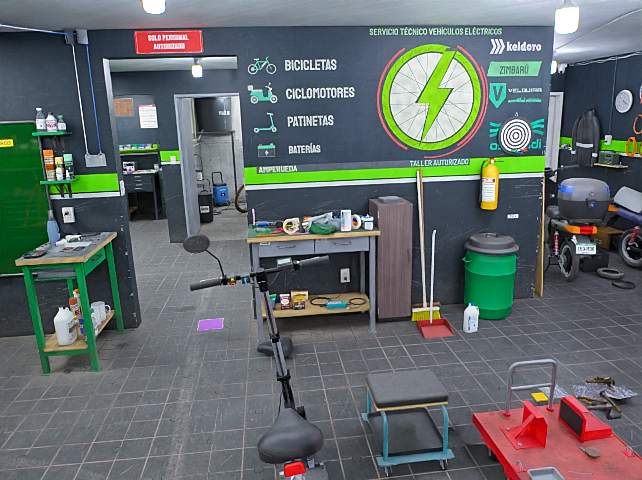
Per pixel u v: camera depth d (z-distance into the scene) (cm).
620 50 554.1
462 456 241.9
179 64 579.2
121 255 391.7
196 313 436.1
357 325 400.7
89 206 379.3
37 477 234.5
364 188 403.2
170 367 340.2
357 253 416.1
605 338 362.3
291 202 398.5
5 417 284.6
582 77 668.2
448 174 409.2
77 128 364.5
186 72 641.2
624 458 211.7
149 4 206.1
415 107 392.1
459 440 254.1
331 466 238.1
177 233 691.2
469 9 323.5
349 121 388.5
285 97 378.0
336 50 374.1
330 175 397.0
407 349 356.5
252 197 393.5
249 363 343.0
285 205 398.4
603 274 491.7
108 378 327.2
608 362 327.3
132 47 355.8
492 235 407.4
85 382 322.7
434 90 390.7
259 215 397.8
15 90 352.8
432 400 231.9
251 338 382.7
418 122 395.4
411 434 248.3
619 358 332.0
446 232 421.6
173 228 688.8
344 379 318.2
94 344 333.7
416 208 412.9
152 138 895.4
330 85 379.9
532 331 378.7
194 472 236.4
